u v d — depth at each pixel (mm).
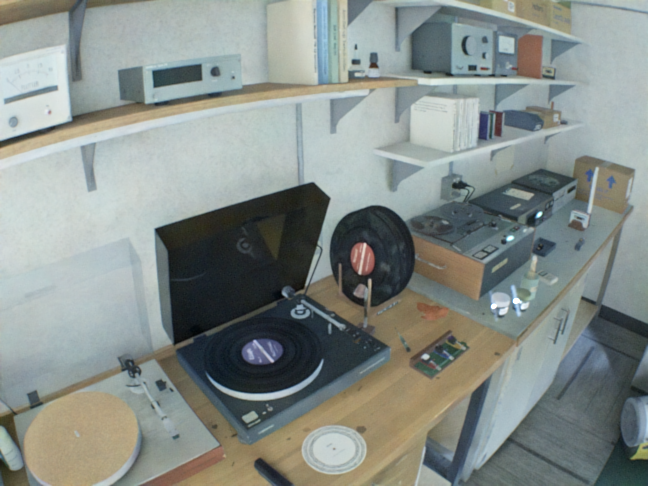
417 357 1120
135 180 988
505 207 1839
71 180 872
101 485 652
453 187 1838
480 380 1086
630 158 2216
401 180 1584
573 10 2156
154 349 1168
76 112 828
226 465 831
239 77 832
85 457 697
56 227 877
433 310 1336
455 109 1384
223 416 965
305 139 1306
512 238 1486
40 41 707
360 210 1335
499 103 2025
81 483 636
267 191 1275
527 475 1612
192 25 944
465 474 1612
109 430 775
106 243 982
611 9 1960
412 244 1280
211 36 989
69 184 871
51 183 839
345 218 1386
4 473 690
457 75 1458
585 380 2123
